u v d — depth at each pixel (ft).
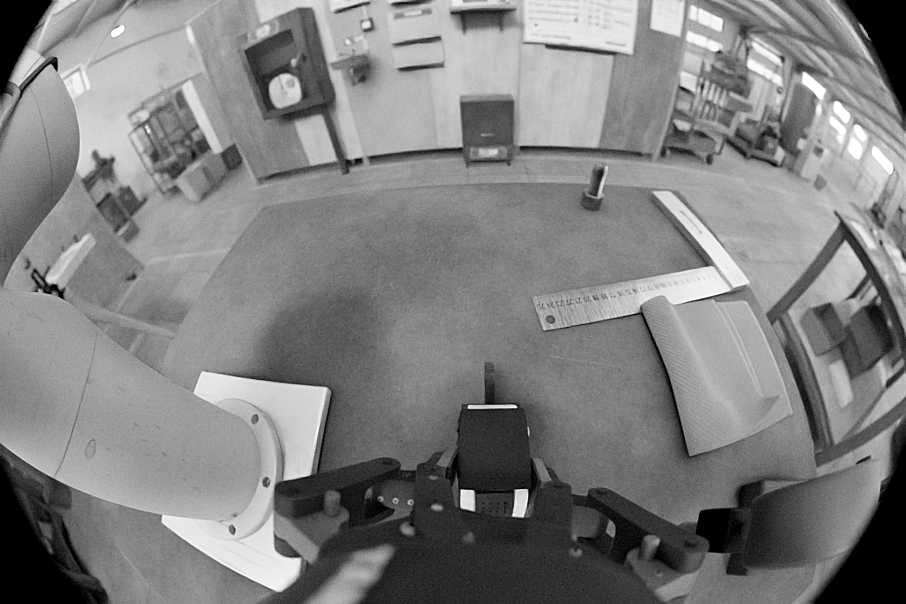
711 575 0.236
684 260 0.895
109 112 8.308
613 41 4.677
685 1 3.205
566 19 4.522
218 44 4.643
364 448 0.607
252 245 1.249
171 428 0.308
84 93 5.273
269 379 0.747
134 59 8.542
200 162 8.986
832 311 1.876
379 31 5.112
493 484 0.360
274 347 0.826
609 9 4.074
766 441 0.404
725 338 0.638
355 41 5.270
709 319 0.696
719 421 0.448
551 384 0.673
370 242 1.134
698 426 0.472
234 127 6.840
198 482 0.321
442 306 0.879
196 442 0.354
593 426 0.583
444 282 0.945
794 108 5.271
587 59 5.225
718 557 0.262
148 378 0.311
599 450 0.542
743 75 11.991
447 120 6.958
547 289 0.880
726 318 0.687
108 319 1.925
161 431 0.282
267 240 1.257
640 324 0.748
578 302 0.821
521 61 5.551
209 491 0.342
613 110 6.125
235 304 0.979
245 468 0.457
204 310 0.976
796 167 7.243
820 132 5.113
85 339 0.187
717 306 0.723
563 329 0.776
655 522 0.179
